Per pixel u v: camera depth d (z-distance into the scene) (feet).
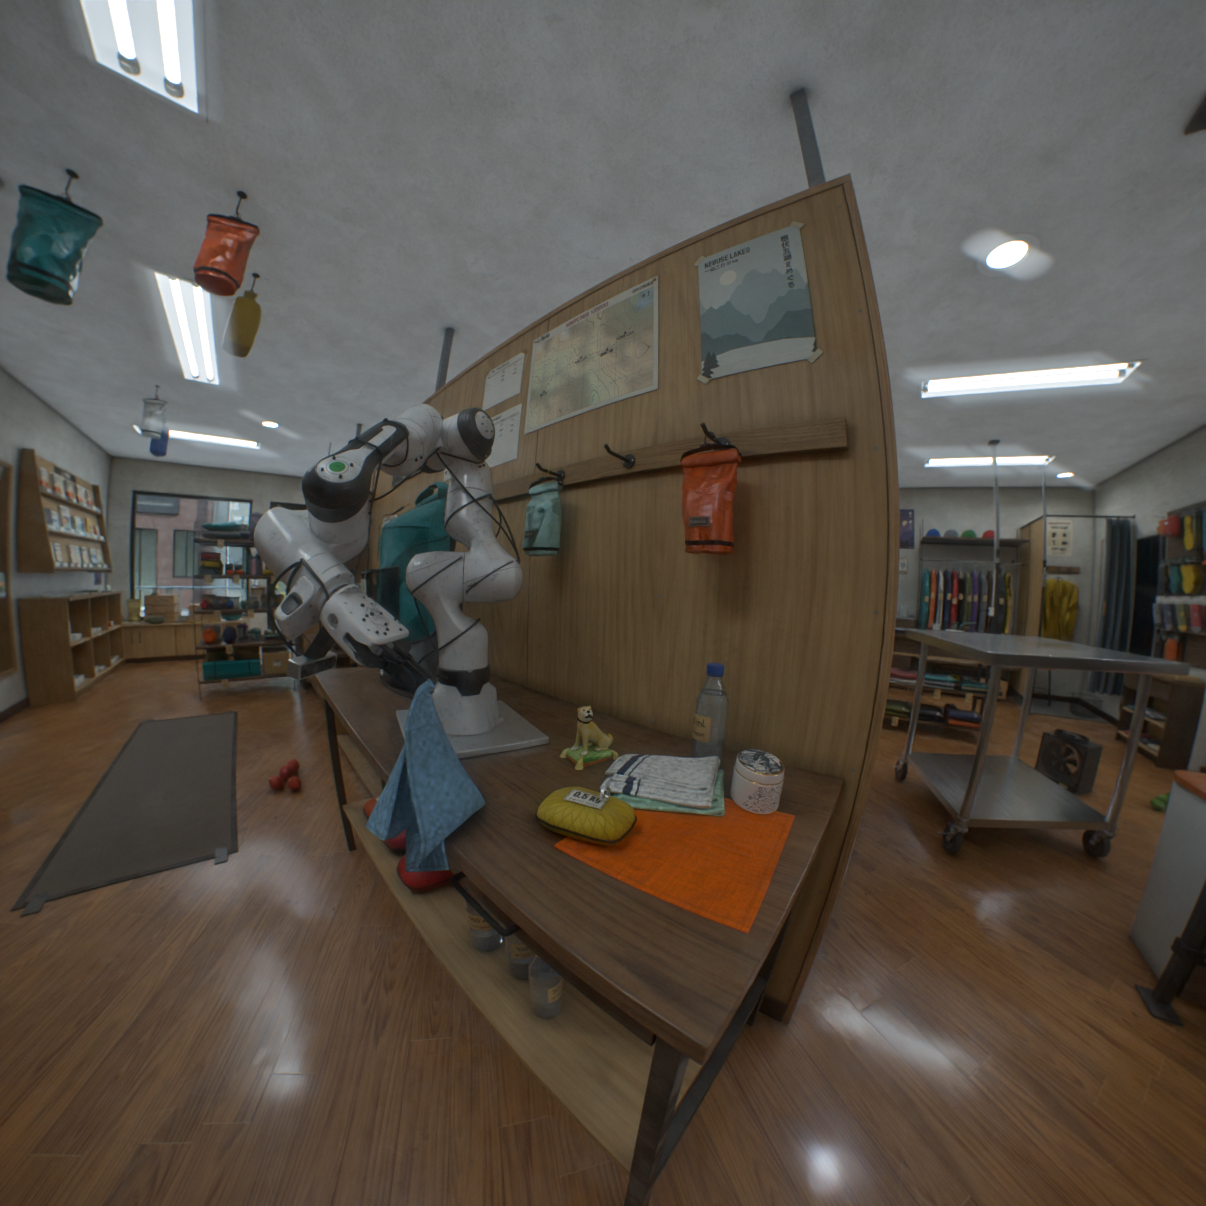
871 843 4.398
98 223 1.971
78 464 6.902
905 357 5.500
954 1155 1.033
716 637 2.691
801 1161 1.189
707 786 1.852
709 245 2.521
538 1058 1.521
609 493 3.304
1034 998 1.758
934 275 3.517
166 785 4.027
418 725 1.508
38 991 1.201
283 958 2.248
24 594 4.973
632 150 2.667
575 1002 1.934
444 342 5.934
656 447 2.900
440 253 4.058
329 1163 1.046
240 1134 1.034
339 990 2.129
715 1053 1.586
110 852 2.569
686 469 2.520
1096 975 1.734
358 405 8.722
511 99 2.121
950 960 2.344
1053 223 2.246
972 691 7.301
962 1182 0.909
